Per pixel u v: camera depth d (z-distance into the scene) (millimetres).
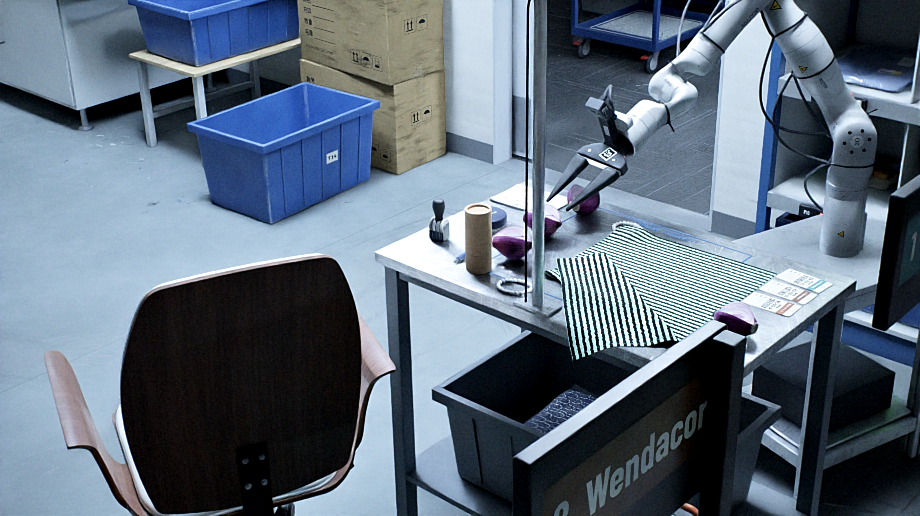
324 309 2123
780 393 3021
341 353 2212
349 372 2246
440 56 4851
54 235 4431
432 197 4676
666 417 1021
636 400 975
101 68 5345
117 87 5432
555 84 5864
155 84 5576
